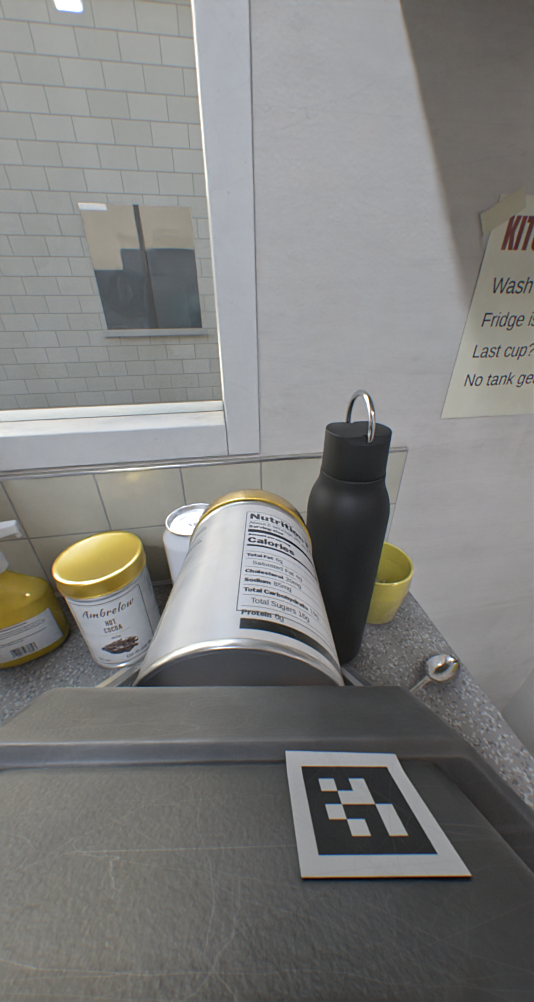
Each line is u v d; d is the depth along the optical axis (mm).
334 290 311
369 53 237
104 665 338
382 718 63
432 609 597
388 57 240
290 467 391
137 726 59
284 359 335
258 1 217
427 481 445
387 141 263
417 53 241
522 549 551
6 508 360
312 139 255
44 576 414
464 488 462
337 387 359
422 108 256
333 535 248
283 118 247
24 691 319
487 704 302
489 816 54
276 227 279
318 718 63
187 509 320
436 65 246
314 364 342
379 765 52
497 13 237
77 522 383
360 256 300
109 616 302
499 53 248
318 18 225
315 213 279
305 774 50
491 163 281
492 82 255
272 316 313
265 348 327
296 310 314
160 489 378
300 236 285
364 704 69
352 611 286
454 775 55
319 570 274
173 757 53
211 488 388
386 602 353
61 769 51
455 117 262
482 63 249
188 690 74
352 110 251
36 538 385
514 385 391
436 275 318
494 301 338
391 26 232
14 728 58
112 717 62
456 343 355
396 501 444
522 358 375
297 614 114
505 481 468
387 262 306
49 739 55
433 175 279
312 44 231
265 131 249
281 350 330
